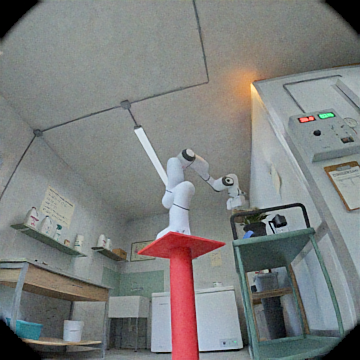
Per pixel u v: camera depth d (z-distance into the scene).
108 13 1.648
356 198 0.995
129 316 3.089
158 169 3.366
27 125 2.540
